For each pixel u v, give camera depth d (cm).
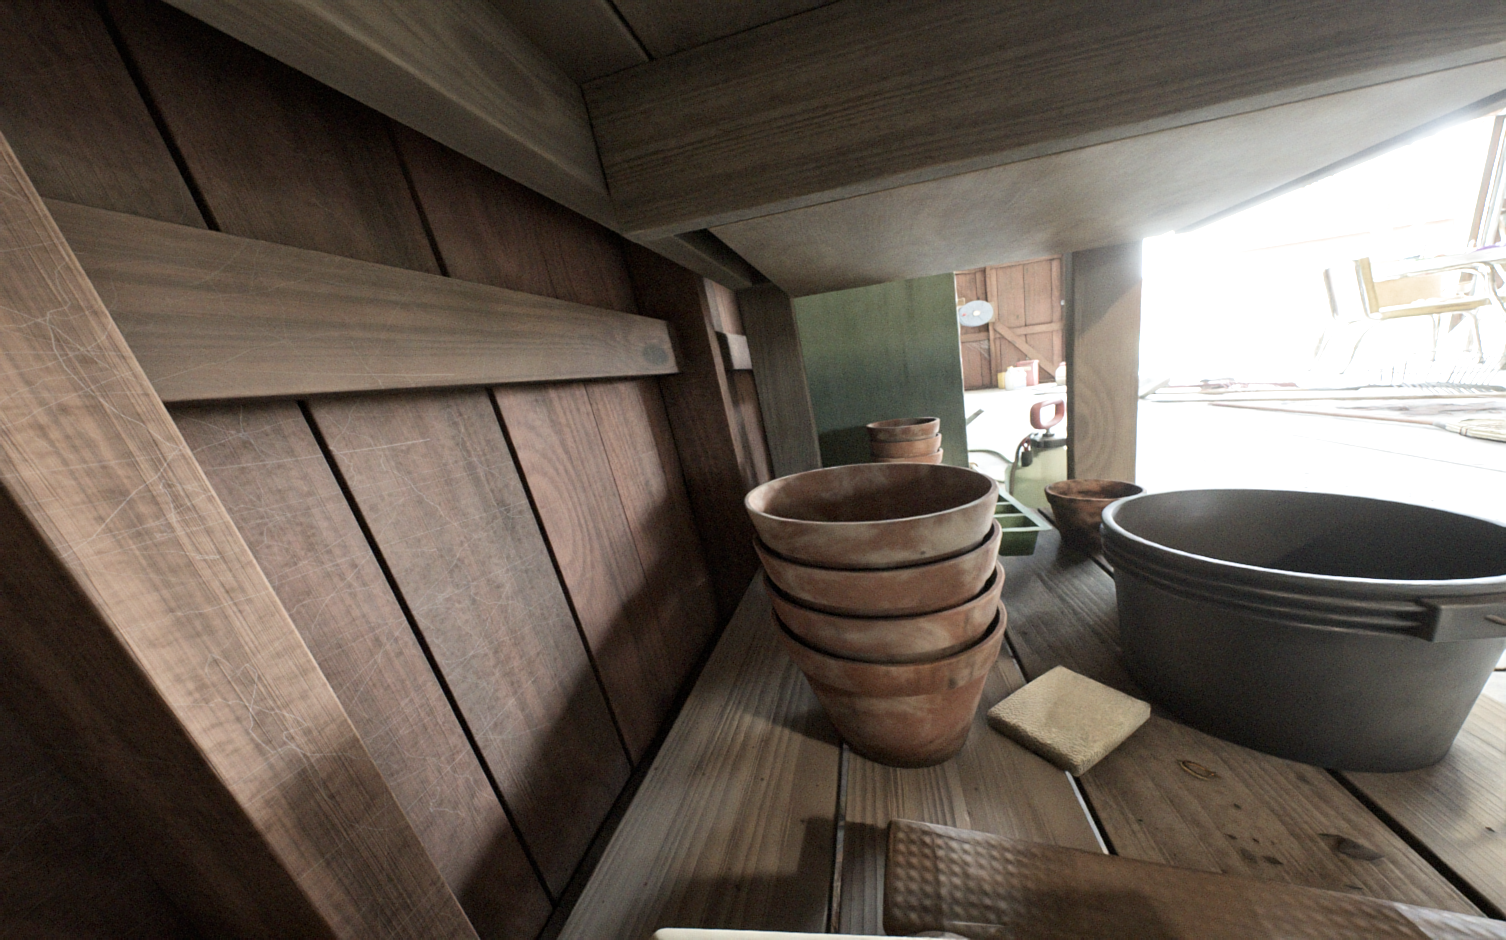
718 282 71.7
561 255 52.2
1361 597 25.4
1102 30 26.5
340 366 24.4
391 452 31.3
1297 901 19.7
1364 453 138.4
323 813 17.5
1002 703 37.1
